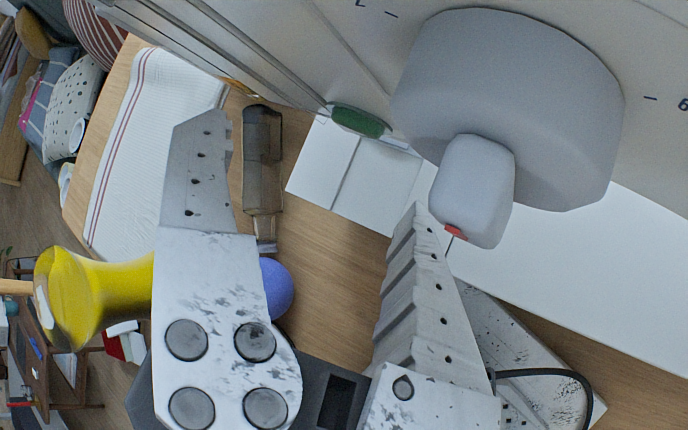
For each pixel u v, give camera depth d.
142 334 1.408
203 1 0.061
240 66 0.101
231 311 0.053
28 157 2.413
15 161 2.308
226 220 0.076
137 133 0.428
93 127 0.500
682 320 0.122
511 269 0.165
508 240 0.168
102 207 0.440
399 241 0.110
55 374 1.807
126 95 0.454
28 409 1.556
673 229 0.132
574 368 0.217
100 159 0.472
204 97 0.369
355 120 0.105
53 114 1.020
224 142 0.095
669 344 0.124
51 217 1.971
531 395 0.212
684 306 0.123
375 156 0.203
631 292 0.138
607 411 0.198
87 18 0.686
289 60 0.082
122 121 0.446
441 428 0.057
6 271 1.442
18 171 2.366
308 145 0.218
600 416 0.187
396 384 0.060
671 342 0.123
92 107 1.037
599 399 0.191
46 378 1.117
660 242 0.135
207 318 0.051
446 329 0.082
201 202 0.077
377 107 0.094
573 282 0.152
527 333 0.221
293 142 0.333
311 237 0.313
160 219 0.069
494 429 0.060
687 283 0.124
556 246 0.158
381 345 0.093
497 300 0.244
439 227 0.182
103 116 0.489
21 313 1.274
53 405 1.227
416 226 0.106
